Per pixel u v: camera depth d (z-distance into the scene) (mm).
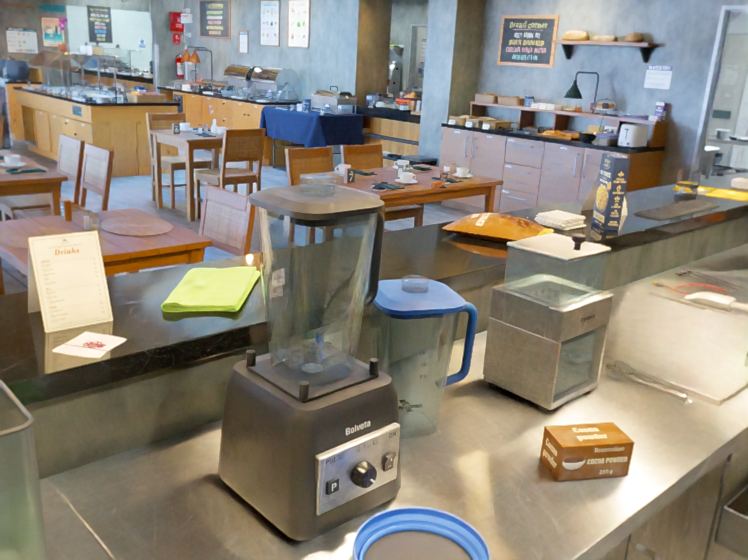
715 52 6034
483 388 1472
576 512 1080
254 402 996
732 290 2246
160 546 955
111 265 2818
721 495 1457
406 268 1568
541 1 7171
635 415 1395
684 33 6200
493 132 7060
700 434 1336
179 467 1135
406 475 1150
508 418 1354
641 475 1189
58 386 995
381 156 5689
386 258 1636
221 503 1052
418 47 12959
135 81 13788
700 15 6077
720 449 1299
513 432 1304
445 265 1608
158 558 932
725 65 11106
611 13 6654
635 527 1107
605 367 1561
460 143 7420
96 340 1097
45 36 15542
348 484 987
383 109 8926
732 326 1881
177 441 1209
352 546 977
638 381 1510
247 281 1361
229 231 3481
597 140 6661
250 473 1024
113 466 1127
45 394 986
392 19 12943
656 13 6348
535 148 6756
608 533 1038
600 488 1146
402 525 1007
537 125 7453
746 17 9549
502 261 1668
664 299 2091
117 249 2831
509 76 7605
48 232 2994
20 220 3184
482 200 7335
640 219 2231
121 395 1140
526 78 7454
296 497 952
